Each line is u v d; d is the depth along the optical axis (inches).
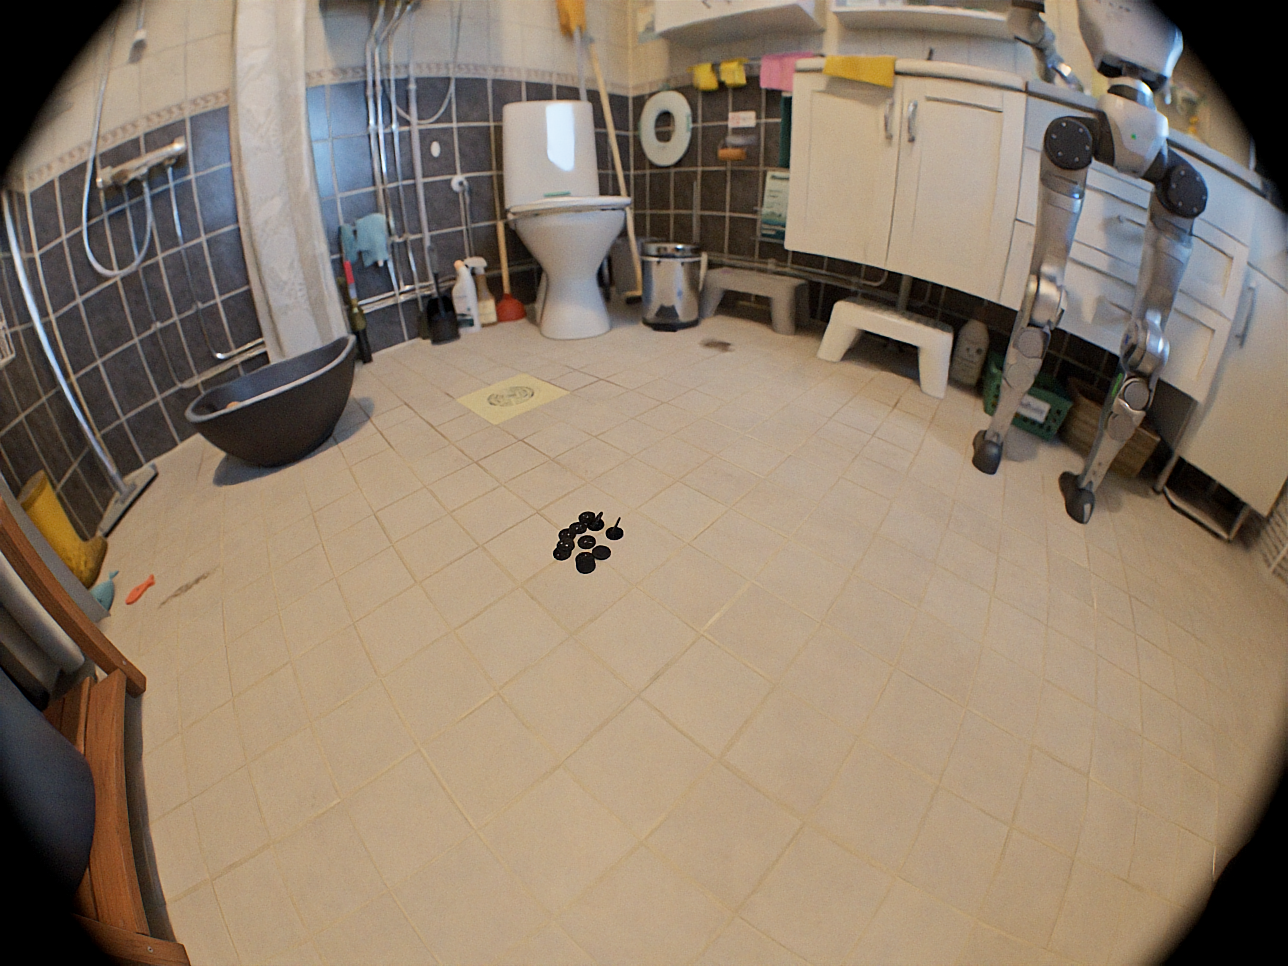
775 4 28.94
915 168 27.41
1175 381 16.75
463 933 7.69
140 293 23.27
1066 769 9.40
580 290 47.92
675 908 8.81
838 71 25.56
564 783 12.26
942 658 15.13
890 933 6.99
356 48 27.22
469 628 17.48
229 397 28.02
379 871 8.82
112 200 15.26
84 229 12.97
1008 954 4.77
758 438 30.33
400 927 7.40
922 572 19.32
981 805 9.64
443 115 40.91
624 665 16.19
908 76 22.31
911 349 50.68
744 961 7.20
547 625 17.74
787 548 21.30
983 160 22.61
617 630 17.57
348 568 20.03
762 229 56.33
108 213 15.59
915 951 6.22
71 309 16.13
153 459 31.09
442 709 14.24
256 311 36.34
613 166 64.72
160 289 25.24
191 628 15.21
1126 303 18.54
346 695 14.14
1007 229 24.25
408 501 24.87
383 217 41.66
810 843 10.11
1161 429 23.09
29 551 5.59
